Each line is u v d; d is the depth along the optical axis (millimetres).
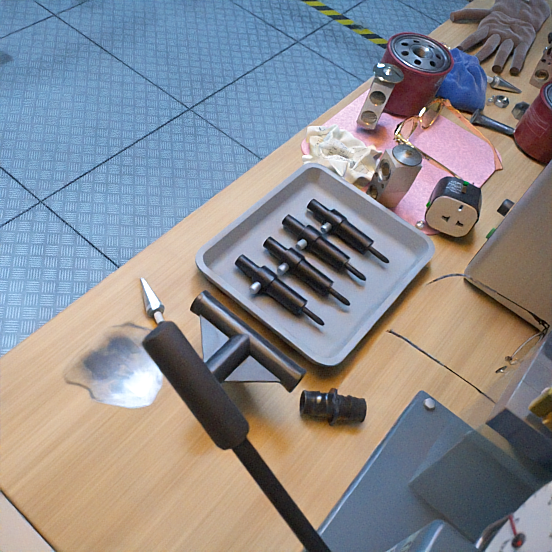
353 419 631
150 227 1945
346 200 821
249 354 599
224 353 585
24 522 545
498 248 715
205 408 393
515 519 384
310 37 2704
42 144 2093
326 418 645
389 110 952
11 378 622
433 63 928
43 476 570
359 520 567
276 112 2367
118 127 2195
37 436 591
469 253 813
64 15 2546
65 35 2467
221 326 608
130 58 2438
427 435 627
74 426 602
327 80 2535
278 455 614
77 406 615
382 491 586
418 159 767
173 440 608
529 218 669
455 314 750
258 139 2261
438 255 803
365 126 901
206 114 2303
